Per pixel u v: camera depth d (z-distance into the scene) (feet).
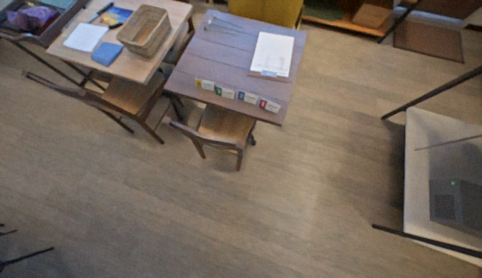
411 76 5.582
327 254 3.877
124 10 3.266
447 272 3.755
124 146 4.781
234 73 2.744
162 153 4.712
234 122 3.408
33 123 5.036
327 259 3.844
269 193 4.343
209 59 2.847
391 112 4.704
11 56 5.927
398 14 6.598
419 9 6.538
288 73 2.724
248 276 3.740
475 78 5.548
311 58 5.856
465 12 6.191
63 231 4.053
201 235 4.017
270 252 3.895
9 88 5.467
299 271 3.769
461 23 6.422
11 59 5.881
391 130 4.925
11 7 3.246
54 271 3.782
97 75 5.126
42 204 4.263
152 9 2.889
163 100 5.297
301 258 3.853
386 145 4.769
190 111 5.159
